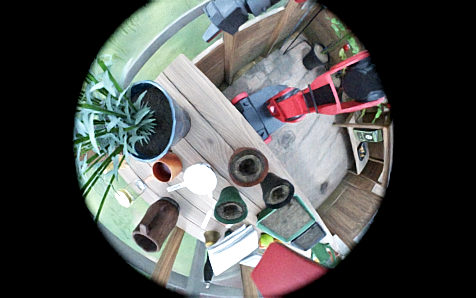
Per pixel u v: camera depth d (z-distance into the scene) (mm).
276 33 637
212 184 283
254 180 261
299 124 1162
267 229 357
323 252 425
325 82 242
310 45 976
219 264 238
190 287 360
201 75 278
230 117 307
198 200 347
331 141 1260
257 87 1050
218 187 343
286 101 441
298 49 992
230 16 132
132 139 85
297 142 1200
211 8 113
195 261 571
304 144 1215
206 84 284
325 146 1261
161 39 595
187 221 364
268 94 908
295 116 453
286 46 978
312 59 856
